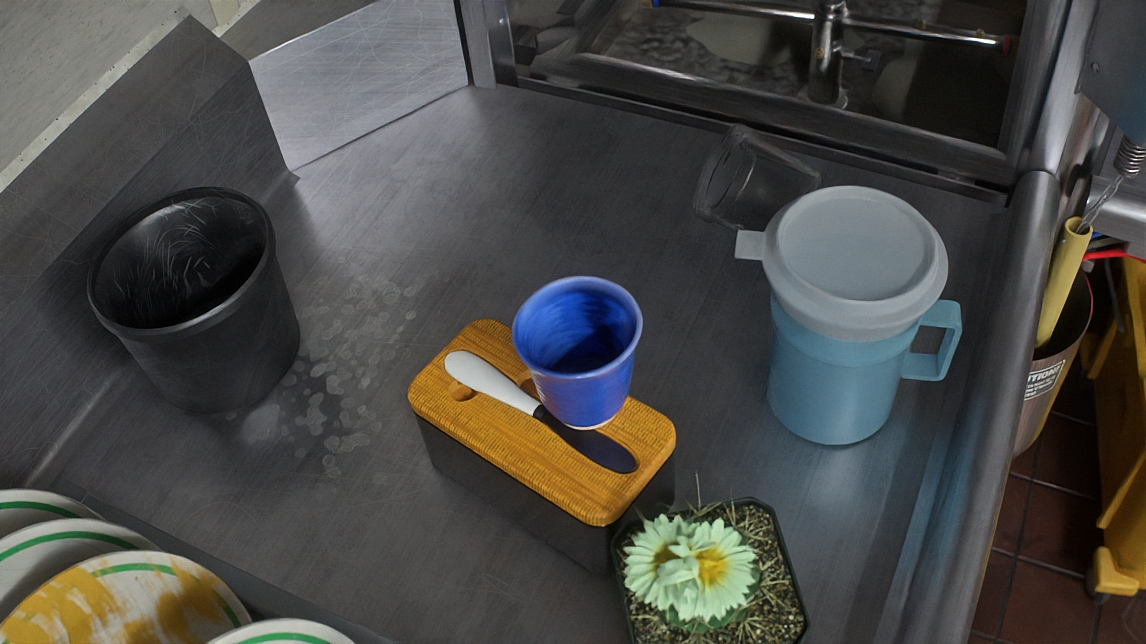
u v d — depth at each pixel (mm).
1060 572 1581
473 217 987
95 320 852
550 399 674
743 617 604
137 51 887
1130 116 713
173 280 899
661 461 694
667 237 947
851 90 1346
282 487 806
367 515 783
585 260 937
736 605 572
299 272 961
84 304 835
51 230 797
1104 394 1605
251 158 991
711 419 813
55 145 822
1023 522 1649
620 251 940
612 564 717
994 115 1291
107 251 827
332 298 935
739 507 660
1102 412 1606
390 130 1087
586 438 705
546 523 722
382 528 775
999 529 1644
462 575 743
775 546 640
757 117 1052
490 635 711
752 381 833
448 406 731
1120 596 1536
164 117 882
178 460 831
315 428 841
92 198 824
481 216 987
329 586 746
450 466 775
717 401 824
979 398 728
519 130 1066
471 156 1046
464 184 1019
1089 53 735
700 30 1460
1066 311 1020
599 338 714
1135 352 1400
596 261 935
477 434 713
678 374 845
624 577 636
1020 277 792
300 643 547
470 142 1061
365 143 1077
